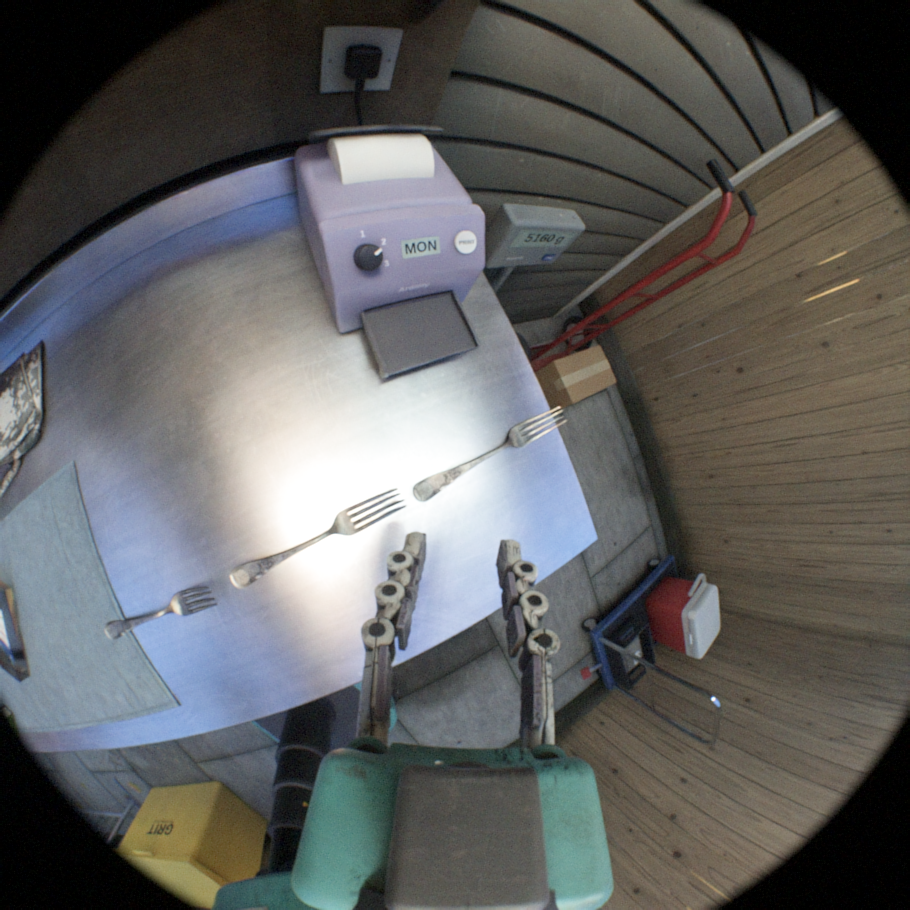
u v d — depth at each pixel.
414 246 0.211
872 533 0.445
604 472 1.512
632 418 1.594
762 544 1.005
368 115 0.210
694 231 0.796
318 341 0.271
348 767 0.052
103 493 0.178
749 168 0.363
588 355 1.240
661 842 0.354
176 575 0.203
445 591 0.288
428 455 0.297
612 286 1.320
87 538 0.163
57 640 0.115
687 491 1.396
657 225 0.737
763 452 0.920
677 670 1.136
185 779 0.600
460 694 1.149
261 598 0.231
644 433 1.554
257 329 0.251
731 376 0.959
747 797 0.314
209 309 0.233
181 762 0.627
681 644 1.132
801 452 0.742
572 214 0.497
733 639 1.064
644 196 0.559
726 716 0.708
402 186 0.193
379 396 0.287
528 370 0.345
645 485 1.620
